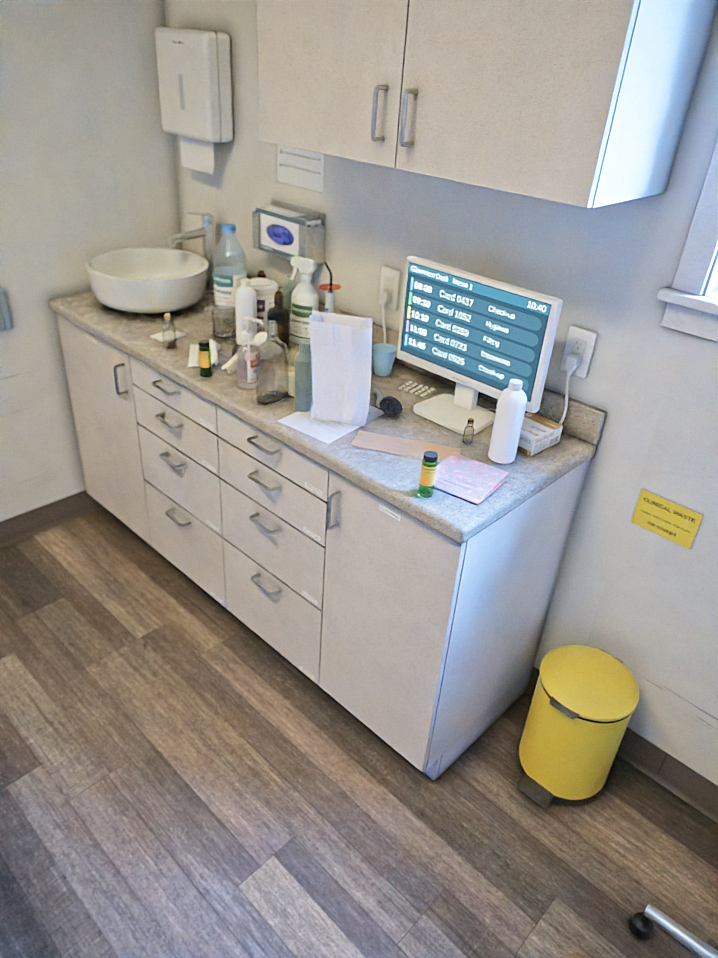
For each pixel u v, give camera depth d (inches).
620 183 51.32
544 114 49.21
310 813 72.97
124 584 100.93
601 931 65.05
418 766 73.20
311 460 67.71
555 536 72.90
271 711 83.57
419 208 74.92
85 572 102.63
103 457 103.07
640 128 50.08
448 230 73.33
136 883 66.10
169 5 91.22
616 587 74.17
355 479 62.71
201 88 86.28
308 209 86.29
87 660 88.57
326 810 73.35
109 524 112.76
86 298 96.63
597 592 76.11
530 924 65.15
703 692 71.31
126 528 112.14
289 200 88.22
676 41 48.67
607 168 49.03
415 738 71.79
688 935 61.38
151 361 81.27
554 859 70.47
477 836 71.98
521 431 66.49
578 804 75.36
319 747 79.76
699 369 60.50
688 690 72.45
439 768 76.55
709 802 75.33
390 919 64.74
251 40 83.40
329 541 70.32
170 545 97.41
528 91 49.45
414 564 62.38
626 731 79.85
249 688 86.30
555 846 71.62
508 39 49.18
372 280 83.14
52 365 100.77
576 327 66.75
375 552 65.71
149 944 61.86
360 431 68.36
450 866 69.20
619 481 69.57
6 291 92.10
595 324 65.63
